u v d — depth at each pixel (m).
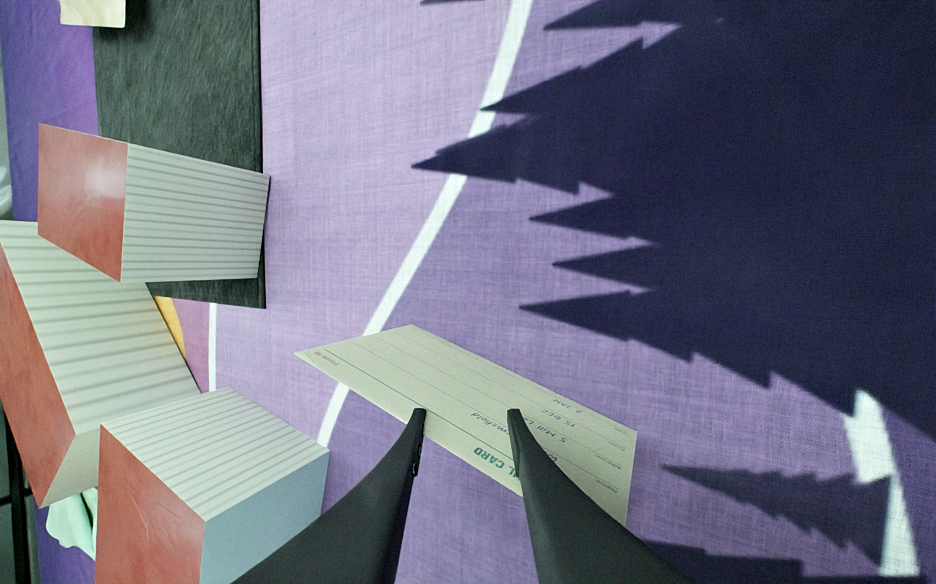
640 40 0.174
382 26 0.241
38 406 0.321
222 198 0.270
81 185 0.250
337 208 0.269
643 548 0.082
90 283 0.364
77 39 0.448
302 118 0.280
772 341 0.158
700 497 0.174
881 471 0.145
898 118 0.137
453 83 0.220
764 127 0.155
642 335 0.181
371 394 0.149
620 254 0.183
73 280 0.355
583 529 0.087
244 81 0.305
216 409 0.308
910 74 0.135
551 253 0.199
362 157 0.255
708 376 0.169
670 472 0.179
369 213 0.255
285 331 0.303
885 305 0.141
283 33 0.283
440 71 0.223
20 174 0.566
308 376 0.294
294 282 0.295
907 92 0.135
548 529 0.088
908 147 0.136
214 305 0.348
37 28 0.502
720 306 0.166
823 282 0.149
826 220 0.148
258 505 0.238
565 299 0.197
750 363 0.162
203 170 0.255
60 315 0.330
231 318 0.337
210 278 0.279
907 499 0.142
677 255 0.172
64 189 0.264
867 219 0.142
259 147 0.301
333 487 0.288
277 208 0.299
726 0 0.158
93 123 0.442
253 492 0.234
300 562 0.079
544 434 0.157
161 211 0.241
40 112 0.515
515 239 0.208
